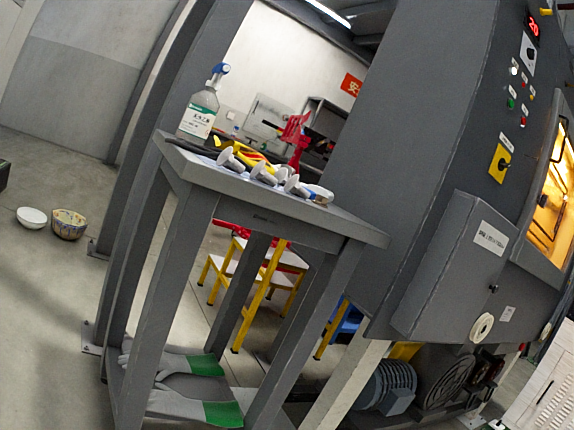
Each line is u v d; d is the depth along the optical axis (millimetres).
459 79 760
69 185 2610
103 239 1793
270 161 4431
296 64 4735
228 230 3588
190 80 988
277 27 4426
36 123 3429
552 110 857
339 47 4917
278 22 4405
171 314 602
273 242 3325
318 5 3892
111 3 3335
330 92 5109
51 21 2998
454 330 810
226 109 4538
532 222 1235
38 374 791
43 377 797
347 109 5329
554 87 858
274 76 4663
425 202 769
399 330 752
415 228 774
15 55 1494
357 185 971
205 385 959
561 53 849
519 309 1178
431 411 1279
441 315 752
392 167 881
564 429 1151
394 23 1016
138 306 1539
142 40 3738
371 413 1160
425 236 739
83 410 790
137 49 3753
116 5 3381
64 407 745
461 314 798
